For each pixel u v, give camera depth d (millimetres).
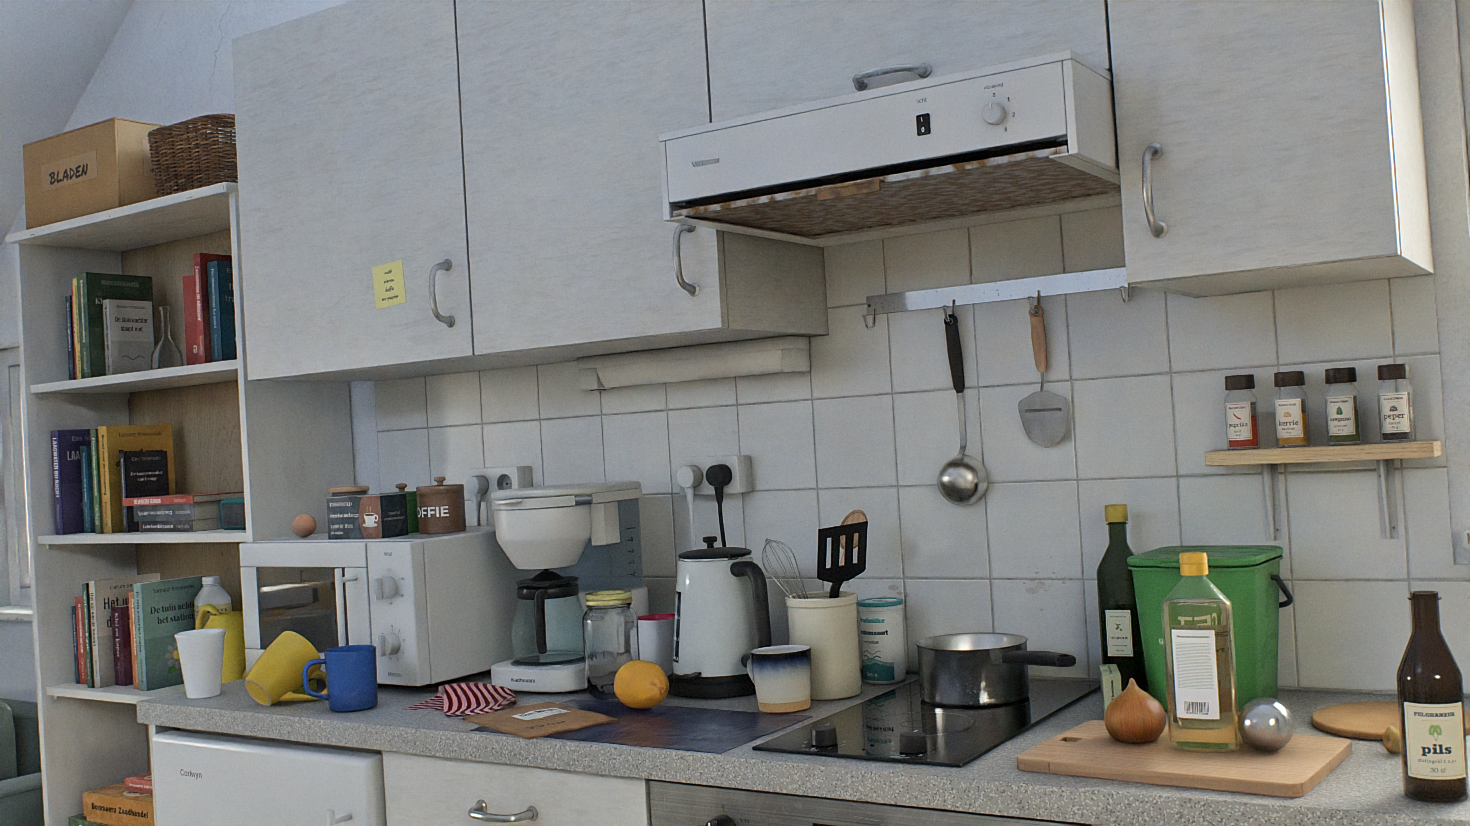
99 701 3284
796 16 1985
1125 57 1729
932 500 2234
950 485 2163
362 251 2478
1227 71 1662
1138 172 1723
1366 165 1580
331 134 2518
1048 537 2130
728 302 2081
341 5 2499
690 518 2418
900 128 1746
